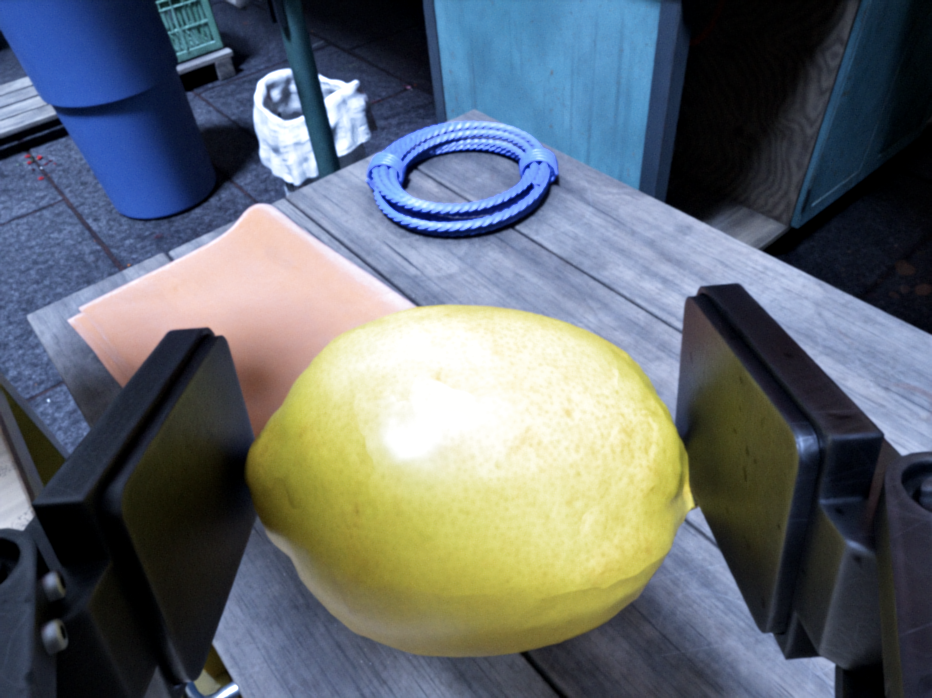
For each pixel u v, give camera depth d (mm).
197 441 88
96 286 599
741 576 87
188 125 2027
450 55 1439
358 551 86
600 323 525
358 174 699
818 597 71
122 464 72
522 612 88
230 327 541
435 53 1470
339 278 558
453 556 84
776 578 77
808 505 71
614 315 530
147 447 75
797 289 536
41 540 73
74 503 66
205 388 92
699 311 95
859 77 1455
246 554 409
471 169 691
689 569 384
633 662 352
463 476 84
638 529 92
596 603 92
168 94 1924
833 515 68
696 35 1614
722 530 93
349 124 1677
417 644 93
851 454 67
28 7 1629
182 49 2772
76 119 1857
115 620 69
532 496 86
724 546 93
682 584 378
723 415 89
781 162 1611
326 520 88
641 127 1137
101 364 531
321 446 88
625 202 633
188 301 567
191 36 2662
